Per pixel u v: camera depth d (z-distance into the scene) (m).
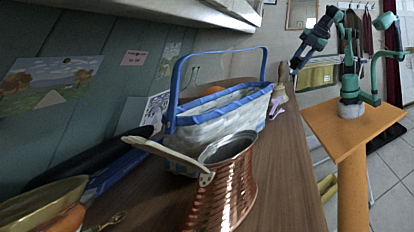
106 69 0.328
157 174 0.266
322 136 0.508
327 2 1.929
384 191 0.991
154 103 0.380
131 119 0.355
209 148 0.223
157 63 0.464
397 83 1.973
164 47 0.485
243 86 0.434
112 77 0.342
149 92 0.447
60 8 0.251
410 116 1.882
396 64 2.028
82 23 0.281
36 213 0.125
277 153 0.302
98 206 0.216
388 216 0.853
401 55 0.490
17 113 0.220
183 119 0.254
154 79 0.460
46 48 0.241
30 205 0.130
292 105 0.520
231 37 0.721
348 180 0.553
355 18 2.000
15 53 0.213
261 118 0.358
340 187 0.561
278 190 0.228
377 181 1.061
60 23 0.253
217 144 0.231
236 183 0.199
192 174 0.246
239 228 0.184
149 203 0.217
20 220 0.119
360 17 2.141
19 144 0.225
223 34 0.708
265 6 1.540
